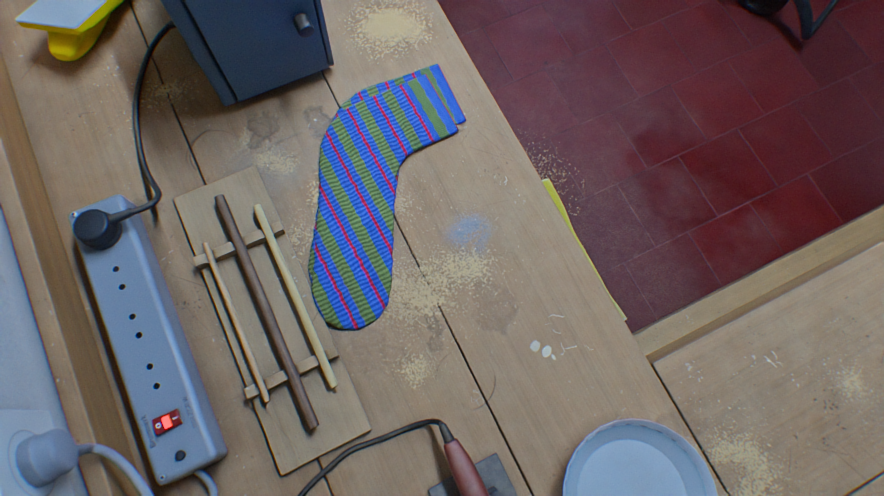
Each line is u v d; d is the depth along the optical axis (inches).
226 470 21.04
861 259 24.51
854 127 65.38
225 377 22.00
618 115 64.59
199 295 22.88
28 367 18.68
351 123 25.07
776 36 68.62
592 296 23.54
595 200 61.41
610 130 63.99
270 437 21.14
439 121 25.28
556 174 62.13
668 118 64.73
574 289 23.59
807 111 65.74
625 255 59.72
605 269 59.18
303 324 21.87
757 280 49.28
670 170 62.83
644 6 69.13
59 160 24.33
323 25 22.97
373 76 26.16
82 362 20.47
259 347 22.07
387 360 22.43
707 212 61.53
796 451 22.08
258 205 23.16
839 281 24.18
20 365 18.31
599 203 61.33
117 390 21.71
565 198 61.34
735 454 21.95
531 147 62.97
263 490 20.90
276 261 22.55
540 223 24.39
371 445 21.49
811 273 26.96
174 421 19.83
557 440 21.82
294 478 21.06
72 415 19.18
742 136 64.43
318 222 23.66
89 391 20.06
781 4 65.93
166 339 20.80
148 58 25.34
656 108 65.05
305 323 21.81
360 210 23.90
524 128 63.62
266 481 20.99
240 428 21.48
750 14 69.41
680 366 22.85
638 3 69.22
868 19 69.95
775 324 23.51
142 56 25.97
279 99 25.62
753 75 66.87
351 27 26.89
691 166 63.07
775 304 23.76
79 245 21.72
